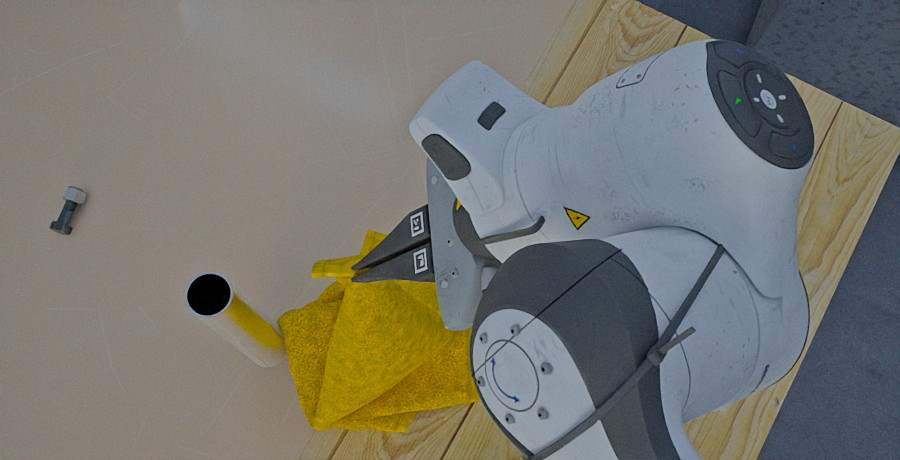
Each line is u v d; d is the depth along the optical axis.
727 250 0.430
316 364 0.966
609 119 0.438
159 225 1.038
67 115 1.078
